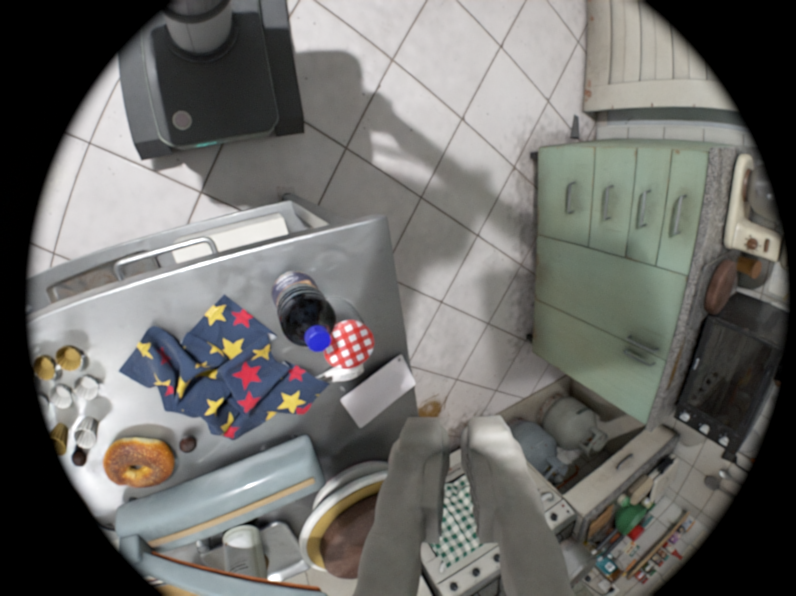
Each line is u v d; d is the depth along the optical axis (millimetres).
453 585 1321
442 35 1226
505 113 1479
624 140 1485
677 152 981
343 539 521
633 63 1347
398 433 660
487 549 1459
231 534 489
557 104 1591
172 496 445
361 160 1271
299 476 491
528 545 81
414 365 1766
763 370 990
